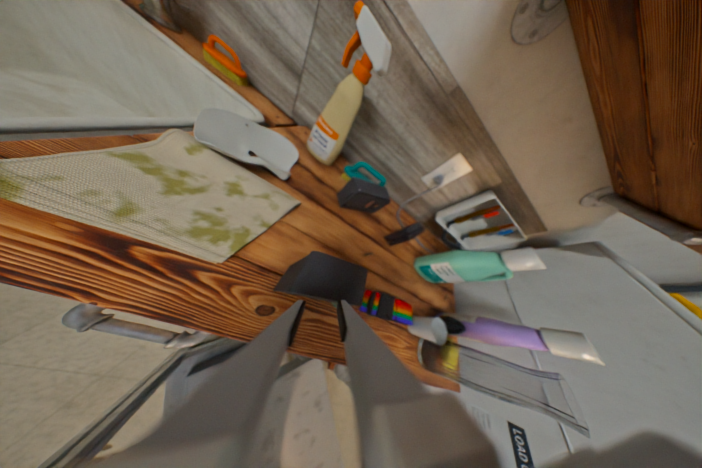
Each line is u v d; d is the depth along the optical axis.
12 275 0.112
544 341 0.260
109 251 0.141
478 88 0.285
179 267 0.163
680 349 0.235
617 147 0.268
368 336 0.056
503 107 0.295
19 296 0.488
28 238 0.121
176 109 0.414
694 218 0.229
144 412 0.527
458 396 0.354
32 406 0.436
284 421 0.277
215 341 0.625
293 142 0.363
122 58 0.346
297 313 0.072
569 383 0.275
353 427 0.862
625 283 0.318
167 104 0.410
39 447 0.420
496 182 0.404
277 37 0.303
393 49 0.272
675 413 0.207
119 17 0.286
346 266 0.163
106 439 0.258
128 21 0.287
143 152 0.181
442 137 0.358
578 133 0.293
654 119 0.195
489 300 0.464
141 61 0.339
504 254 0.309
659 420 0.210
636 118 0.212
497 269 0.319
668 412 0.210
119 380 0.525
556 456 0.236
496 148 0.344
